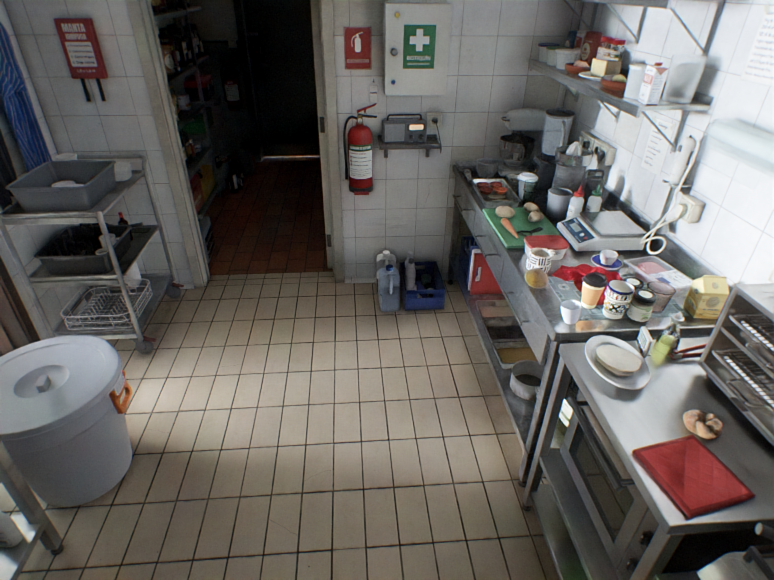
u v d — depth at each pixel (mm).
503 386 2273
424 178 3101
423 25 2506
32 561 1792
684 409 1312
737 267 1649
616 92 1937
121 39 2557
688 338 1574
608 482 1439
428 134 2949
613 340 1523
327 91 2760
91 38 2504
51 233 2755
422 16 2484
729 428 1257
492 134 2982
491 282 2883
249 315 3109
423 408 2448
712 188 1750
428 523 1931
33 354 1952
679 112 1909
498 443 2268
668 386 1386
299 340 2899
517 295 1963
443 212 3239
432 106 2864
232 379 2613
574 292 1792
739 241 1637
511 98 2875
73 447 1785
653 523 1221
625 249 2058
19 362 1912
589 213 2190
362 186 2919
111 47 2573
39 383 1814
